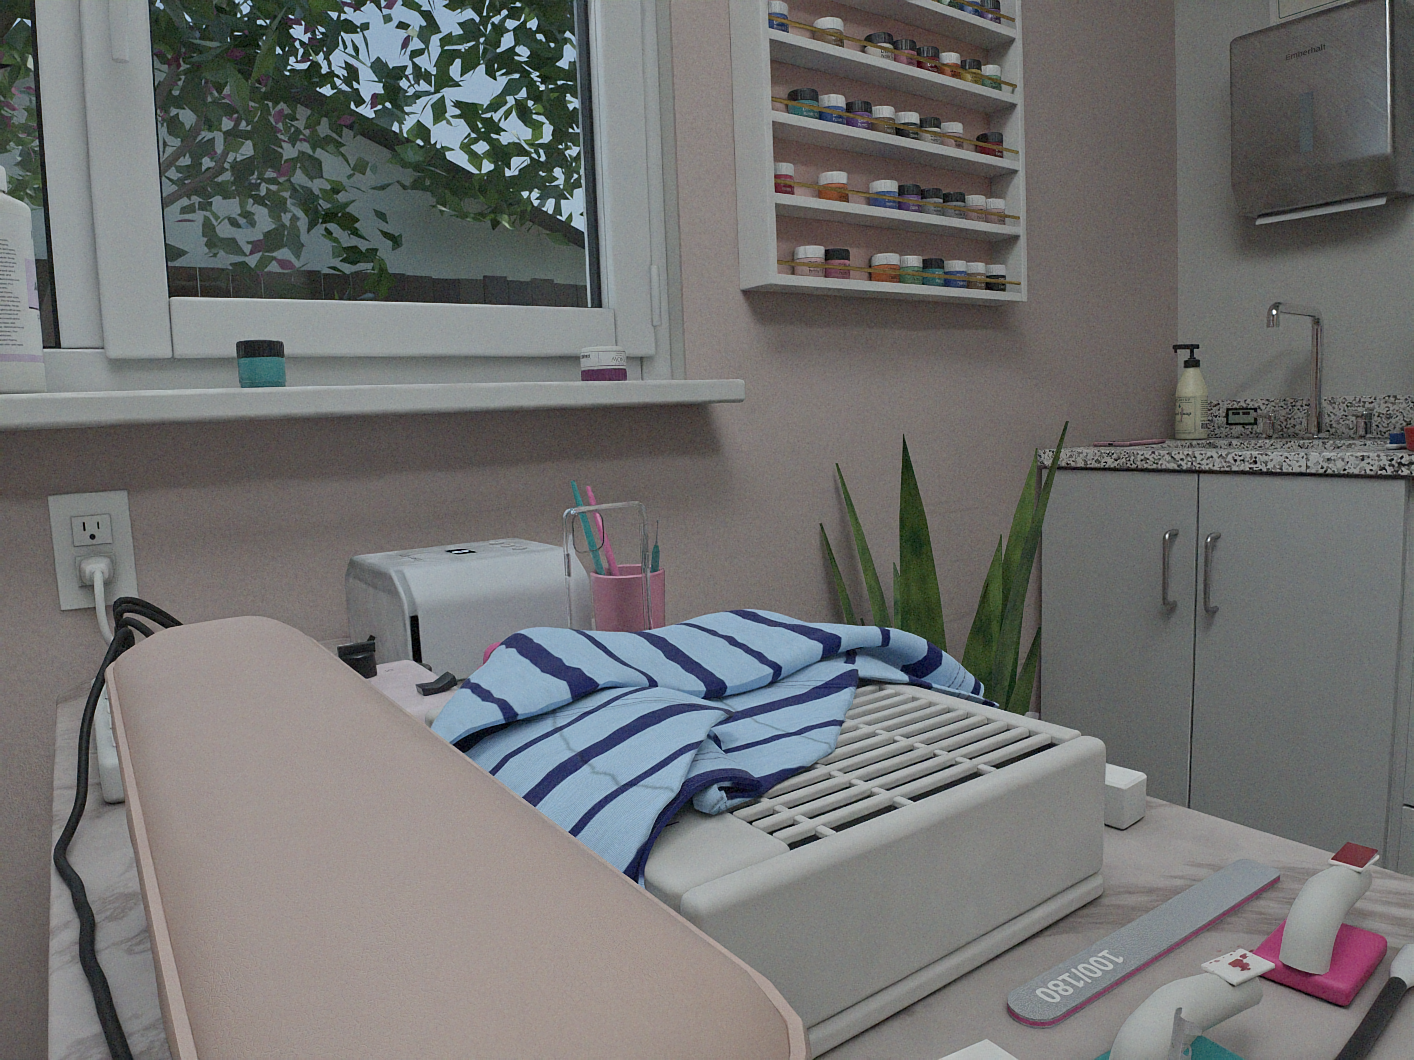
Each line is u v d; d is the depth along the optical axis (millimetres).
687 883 297
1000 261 1613
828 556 1462
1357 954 341
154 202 916
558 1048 125
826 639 508
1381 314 1686
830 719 439
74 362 905
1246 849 449
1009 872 370
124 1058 315
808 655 500
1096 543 1647
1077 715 1712
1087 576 1668
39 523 871
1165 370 1995
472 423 1116
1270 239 1834
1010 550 1465
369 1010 132
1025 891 377
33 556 870
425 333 1087
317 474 1018
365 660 610
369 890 165
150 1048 330
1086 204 1791
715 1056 130
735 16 1272
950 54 1467
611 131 1206
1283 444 1727
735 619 570
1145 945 367
